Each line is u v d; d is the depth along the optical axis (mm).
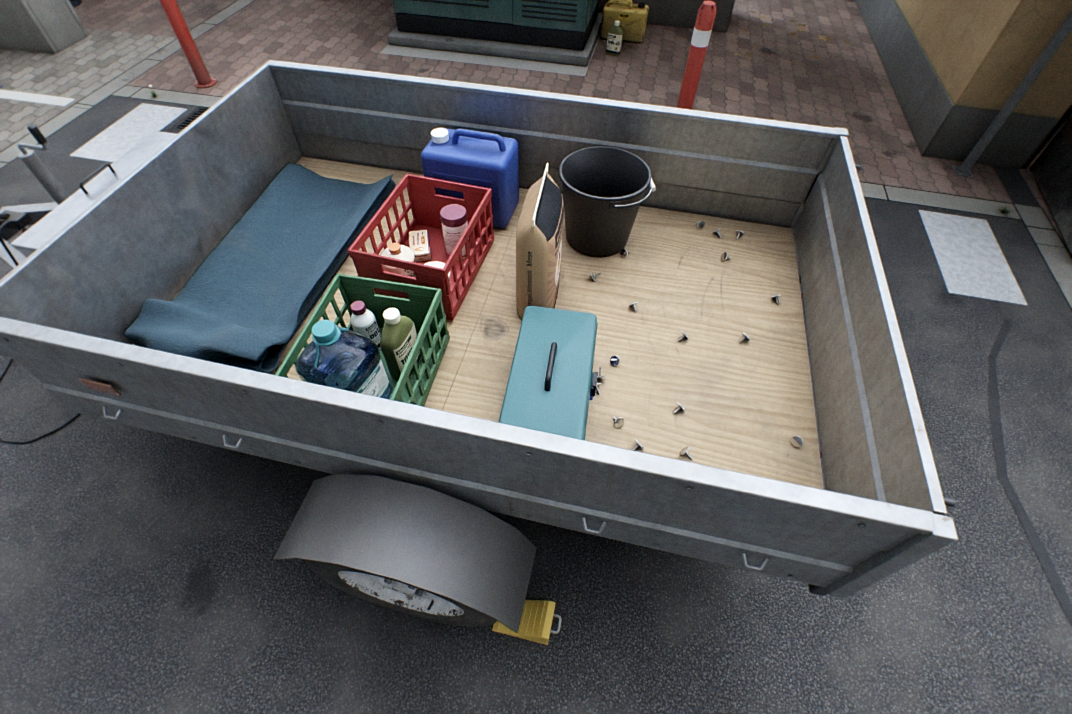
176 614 1577
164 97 3560
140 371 1116
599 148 1765
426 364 1392
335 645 1533
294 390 1021
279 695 1453
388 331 1339
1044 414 2050
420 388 1383
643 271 1781
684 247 1860
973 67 2835
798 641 1551
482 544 1207
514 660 1515
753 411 1440
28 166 1822
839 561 1071
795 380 1506
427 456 1132
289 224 1900
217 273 1700
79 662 1493
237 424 1245
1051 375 2170
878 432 1108
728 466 1338
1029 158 3076
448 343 1578
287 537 1254
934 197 2936
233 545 1708
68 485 1827
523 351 1346
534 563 1684
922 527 864
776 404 1455
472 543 1190
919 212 2848
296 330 1600
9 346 1181
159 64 3875
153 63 3885
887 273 2543
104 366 1141
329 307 1664
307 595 1616
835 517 916
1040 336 2303
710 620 1585
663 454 1357
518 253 1425
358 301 1426
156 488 1825
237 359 1444
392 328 1336
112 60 3916
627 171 1785
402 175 2115
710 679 1489
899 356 1093
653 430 1401
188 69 3824
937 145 3132
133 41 4129
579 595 1626
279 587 1630
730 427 1408
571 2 3674
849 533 951
